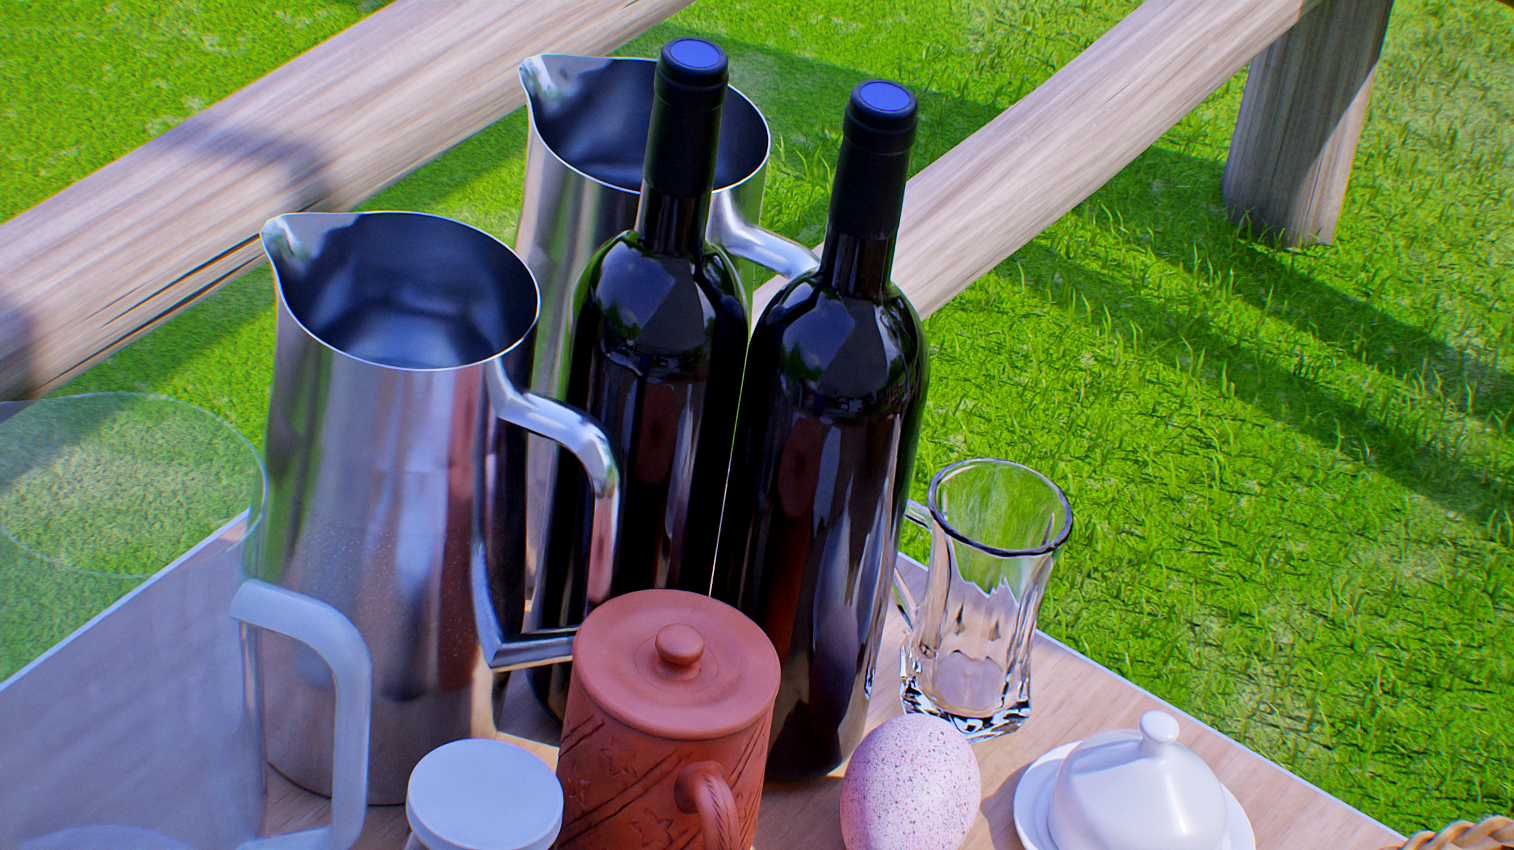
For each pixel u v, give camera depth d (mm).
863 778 1520
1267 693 2927
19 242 1792
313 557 1466
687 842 1450
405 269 1512
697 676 1447
